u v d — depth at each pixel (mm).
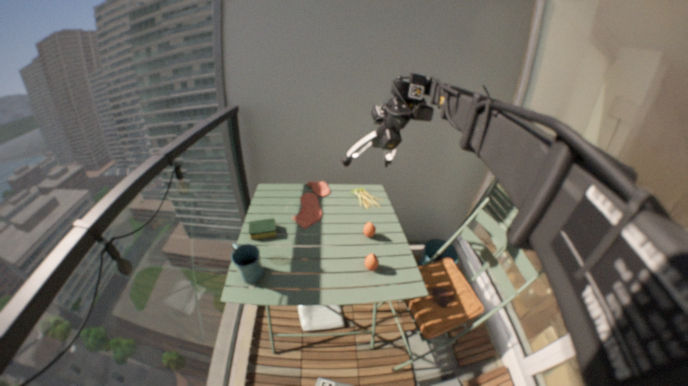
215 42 733
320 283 588
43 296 110
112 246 258
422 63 875
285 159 1165
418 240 1631
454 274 881
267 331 1048
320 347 1011
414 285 600
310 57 851
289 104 983
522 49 763
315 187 966
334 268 635
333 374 892
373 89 958
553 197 61
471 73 889
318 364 930
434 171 1255
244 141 1080
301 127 1061
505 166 108
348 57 860
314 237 732
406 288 591
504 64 835
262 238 704
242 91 917
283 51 822
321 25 760
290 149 1131
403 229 1544
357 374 898
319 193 936
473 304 750
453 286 827
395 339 1088
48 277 126
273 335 940
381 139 544
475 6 663
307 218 798
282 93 946
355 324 1142
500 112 119
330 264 646
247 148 1107
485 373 826
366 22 758
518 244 78
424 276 867
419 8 705
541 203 65
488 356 926
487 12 672
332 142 1121
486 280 1250
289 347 990
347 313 1198
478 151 148
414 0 682
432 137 1119
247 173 1201
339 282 596
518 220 78
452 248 1388
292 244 697
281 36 777
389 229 795
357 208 882
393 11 722
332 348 1012
